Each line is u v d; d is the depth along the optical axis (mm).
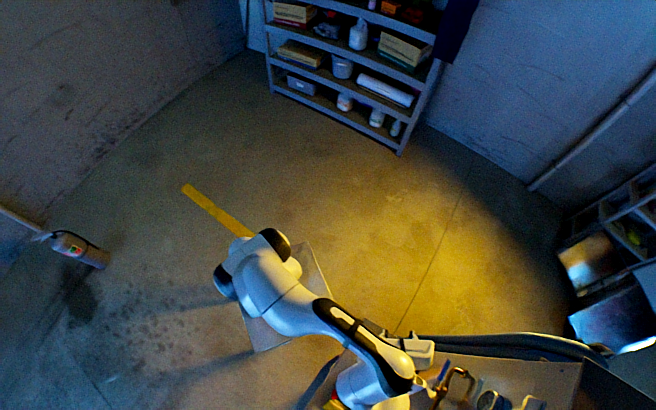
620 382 279
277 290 495
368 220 2393
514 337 607
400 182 2604
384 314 2003
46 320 1718
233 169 2605
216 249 2204
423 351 586
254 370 1760
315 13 2235
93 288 1935
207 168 2603
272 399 1663
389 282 2129
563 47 1467
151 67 2590
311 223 2359
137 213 2326
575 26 1291
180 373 1694
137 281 2013
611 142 1661
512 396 431
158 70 2698
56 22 1410
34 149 1793
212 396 1636
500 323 1953
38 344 1594
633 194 1528
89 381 1541
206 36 2996
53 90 1719
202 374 1710
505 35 1724
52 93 1724
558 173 2296
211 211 2374
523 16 1511
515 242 2328
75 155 2269
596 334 1480
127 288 1974
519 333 602
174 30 2550
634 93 1221
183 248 2190
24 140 1659
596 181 2012
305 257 1324
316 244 2268
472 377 617
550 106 1894
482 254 2263
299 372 1772
